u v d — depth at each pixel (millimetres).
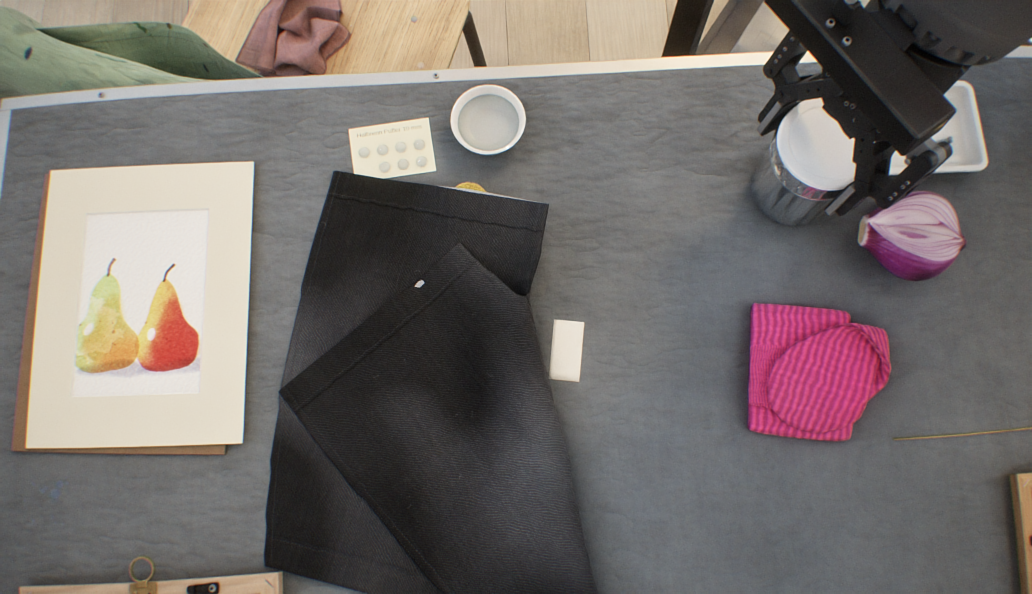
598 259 731
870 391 688
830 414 680
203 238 733
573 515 662
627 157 752
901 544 674
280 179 749
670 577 670
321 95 768
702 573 671
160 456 694
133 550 677
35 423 696
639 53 1770
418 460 688
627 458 691
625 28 1784
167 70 1003
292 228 739
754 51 1416
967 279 724
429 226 730
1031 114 760
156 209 738
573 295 723
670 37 1204
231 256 728
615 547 676
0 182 752
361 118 762
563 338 715
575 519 662
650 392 704
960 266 727
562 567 654
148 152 756
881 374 697
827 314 699
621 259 731
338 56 1269
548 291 724
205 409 698
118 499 686
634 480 687
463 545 671
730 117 760
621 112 762
